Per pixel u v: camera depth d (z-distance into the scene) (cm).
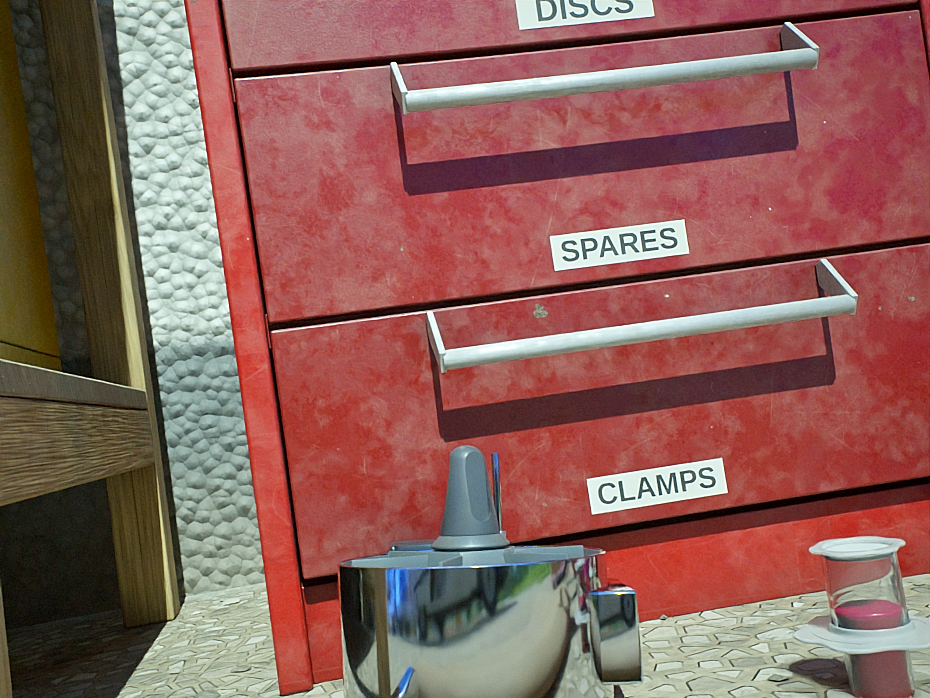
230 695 59.5
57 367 82.2
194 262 101.9
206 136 58.6
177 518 99.9
